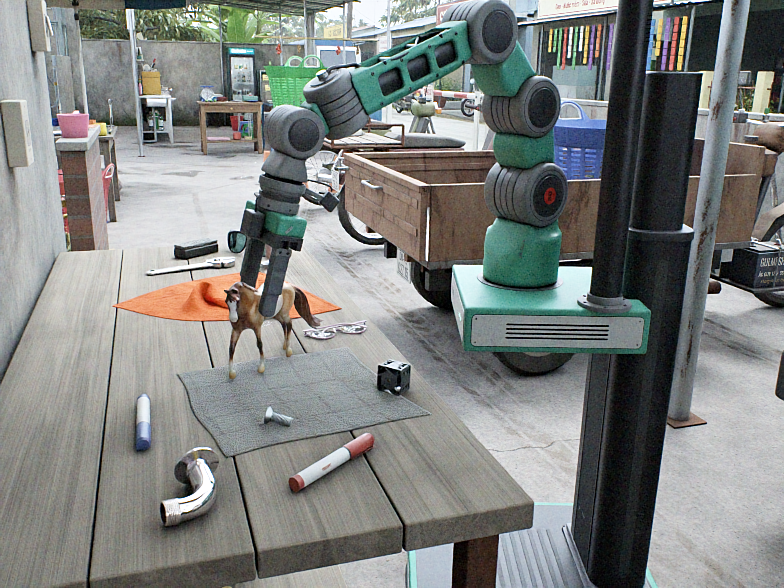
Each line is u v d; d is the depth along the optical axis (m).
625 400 1.365
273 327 1.338
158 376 1.118
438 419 0.994
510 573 1.554
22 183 1.464
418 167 3.939
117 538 0.732
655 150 1.245
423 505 0.796
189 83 16.689
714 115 2.502
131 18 10.394
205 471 0.799
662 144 1.241
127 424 0.966
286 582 1.633
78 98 16.086
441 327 3.822
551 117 1.281
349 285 4.543
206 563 0.704
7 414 0.989
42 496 0.802
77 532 0.741
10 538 0.730
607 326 1.244
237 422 0.974
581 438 1.591
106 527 0.750
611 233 1.205
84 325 1.333
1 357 1.156
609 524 1.443
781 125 3.811
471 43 1.164
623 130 1.157
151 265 1.744
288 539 0.735
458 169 4.013
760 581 1.936
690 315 2.698
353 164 3.671
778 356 3.498
